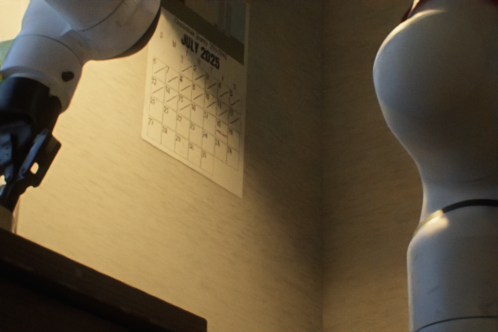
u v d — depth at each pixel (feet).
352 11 9.487
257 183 8.384
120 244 7.110
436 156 3.379
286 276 8.393
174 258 7.474
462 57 3.206
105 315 3.498
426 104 3.218
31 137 4.452
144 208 7.361
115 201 7.166
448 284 3.208
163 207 7.507
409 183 8.589
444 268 3.232
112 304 3.426
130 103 7.495
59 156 6.878
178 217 7.602
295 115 8.990
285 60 9.064
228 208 8.045
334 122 9.198
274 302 8.205
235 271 7.939
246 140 8.403
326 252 8.810
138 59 7.663
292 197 8.692
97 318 3.458
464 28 3.255
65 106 4.711
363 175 8.857
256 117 8.570
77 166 6.977
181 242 7.566
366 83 9.146
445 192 3.557
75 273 3.334
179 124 7.833
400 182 8.638
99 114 7.239
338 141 9.109
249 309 7.961
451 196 3.543
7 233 3.169
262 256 8.222
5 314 3.187
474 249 3.221
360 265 8.591
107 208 7.095
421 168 3.584
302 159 8.921
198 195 7.819
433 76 3.203
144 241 7.287
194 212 7.743
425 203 3.601
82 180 6.982
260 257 8.201
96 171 7.096
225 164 8.130
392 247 8.483
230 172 8.154
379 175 8.770
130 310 3.477
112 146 7.263
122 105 7.429
